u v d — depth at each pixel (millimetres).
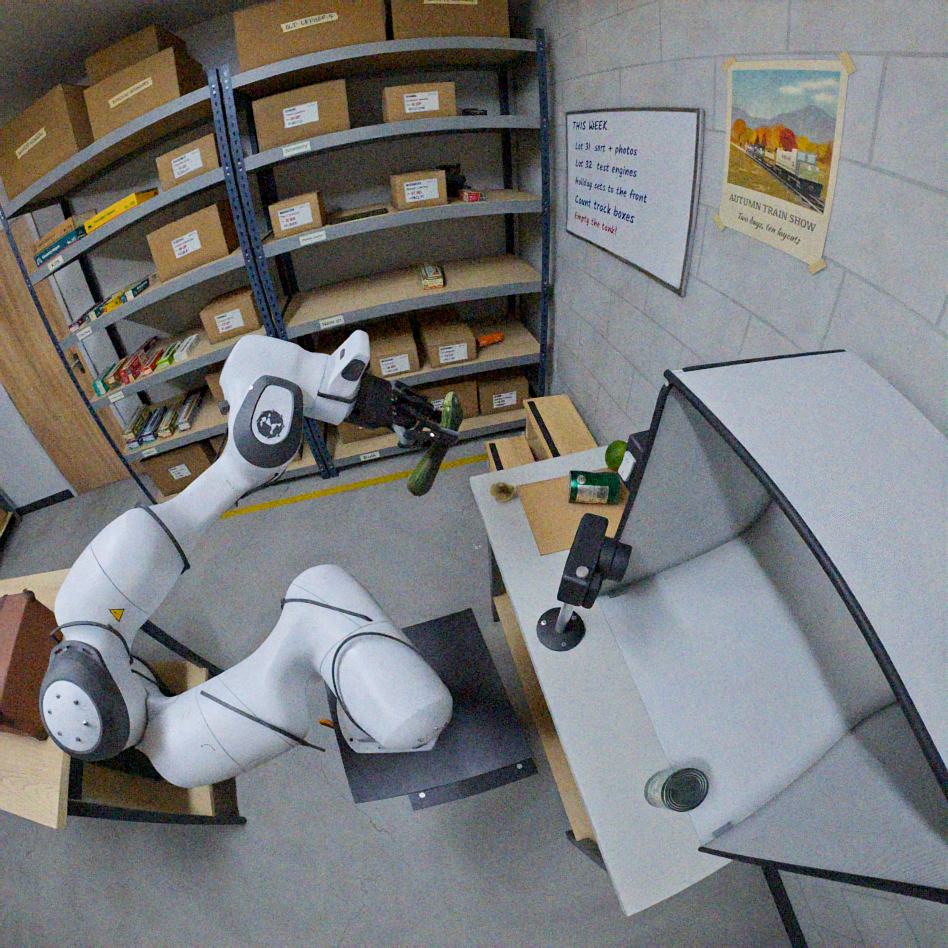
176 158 888
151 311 1590
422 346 2026
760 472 269
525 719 1208
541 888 721
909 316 319
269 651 345
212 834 772
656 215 878
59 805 259
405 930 602
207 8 581
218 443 1817
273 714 297
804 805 267
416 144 1480
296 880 705
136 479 1710
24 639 410
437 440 596
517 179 1714
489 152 1584
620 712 556
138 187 1113
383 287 1706
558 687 605
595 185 1095
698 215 743
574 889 703
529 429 1860
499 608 1299
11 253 894
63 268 1151
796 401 336
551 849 833
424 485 629
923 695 107
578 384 1760
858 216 343
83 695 177
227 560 1736
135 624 290
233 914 535
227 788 937
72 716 158
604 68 754
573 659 640
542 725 997
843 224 381
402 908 670
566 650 651
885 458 265
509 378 2173
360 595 429
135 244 1306
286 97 889
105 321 1127
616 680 601
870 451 274
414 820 937
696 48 441
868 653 419
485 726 612
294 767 1053
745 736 467
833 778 278
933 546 181
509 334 2068
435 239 1868
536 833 885
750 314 705
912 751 177
